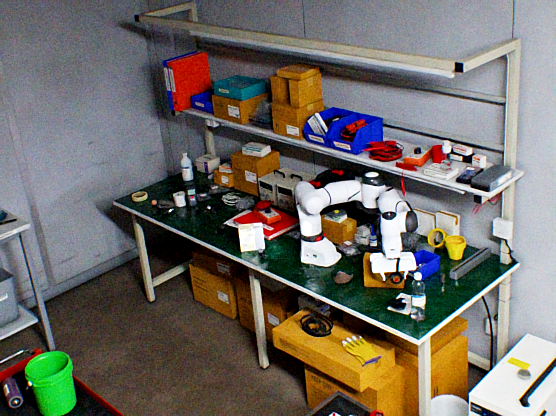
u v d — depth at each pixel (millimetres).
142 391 4368
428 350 3405
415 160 3701
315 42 3600
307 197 3781
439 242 4007
